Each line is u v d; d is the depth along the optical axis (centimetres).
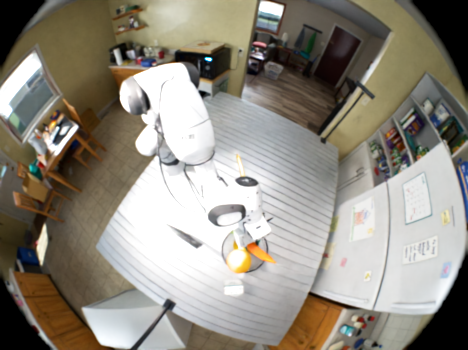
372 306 25.4
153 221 73.9
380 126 108.8
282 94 283.0
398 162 77.1
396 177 48.7
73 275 89.5
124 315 46.2
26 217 78.1
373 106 99.5
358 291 39.9
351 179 140.2
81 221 128.2
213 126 109.0
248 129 111.0
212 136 31.5
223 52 118.8
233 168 94.2
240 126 111.8
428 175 24.4
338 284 56.9
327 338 38.9
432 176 21.6
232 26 105.7
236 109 120.8
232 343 88.3
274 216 83.4
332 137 164.9
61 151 97.4
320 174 99.1
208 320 51.6
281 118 122.1
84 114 175.7
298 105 271.3
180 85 24.2
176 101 24.5
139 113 28.9
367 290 34.9
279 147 106.0
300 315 80.3
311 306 78.2
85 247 114.5
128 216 72.8
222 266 67.3
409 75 43.3
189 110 25.9
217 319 52.4
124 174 167.6
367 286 36.7
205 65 120.2
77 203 137.3
